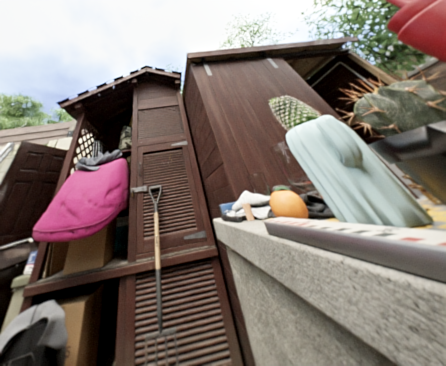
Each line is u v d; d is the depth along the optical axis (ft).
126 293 3.658
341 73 5.963
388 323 0.377
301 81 4.395
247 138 3.314
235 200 2.742
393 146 0.472
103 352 4.370
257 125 3.512
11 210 5.879
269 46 5.197
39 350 2.656
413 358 0.341
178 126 6.549
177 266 3.954
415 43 0.445
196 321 3.420
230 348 3.180
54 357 2.790
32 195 6.558
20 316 3.059
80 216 3.914
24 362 2.570
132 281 3.776
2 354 2.663
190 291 3.688
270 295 1.000
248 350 2.931
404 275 0.346
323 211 0.991
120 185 4.833
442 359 0.302
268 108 3.815
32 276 3.848
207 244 4.186
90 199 4.197
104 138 9.048
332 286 0.507
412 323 0.337
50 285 3.701
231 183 2.771
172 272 3.892
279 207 0.925
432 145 0.407
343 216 0.675
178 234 4.326
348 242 0.456
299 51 5.770
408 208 0.572
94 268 3.947
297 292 0.666
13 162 6.449
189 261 4.032
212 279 3.813
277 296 0.929
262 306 1.123
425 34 0.416
